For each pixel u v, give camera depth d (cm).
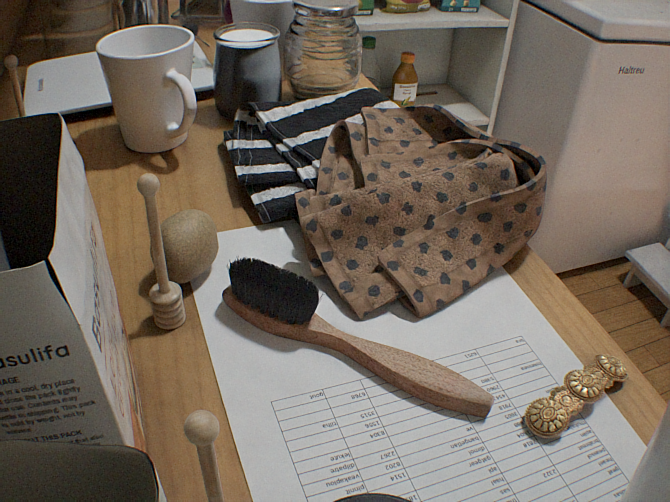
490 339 37.9
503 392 34.5
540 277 43.0
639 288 180.0
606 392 34.8
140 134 52.4
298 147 49.3
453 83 182.1
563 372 35.8
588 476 30.0
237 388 34.0
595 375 34.2
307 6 54.0
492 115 167.1
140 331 37.1
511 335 38.2
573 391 33.0
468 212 40.5
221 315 38.4
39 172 25.1
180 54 48.6
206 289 40.3
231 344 36.6
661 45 132.7
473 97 173.1
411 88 161.3
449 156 44.1
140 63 47.0
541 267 43.9
